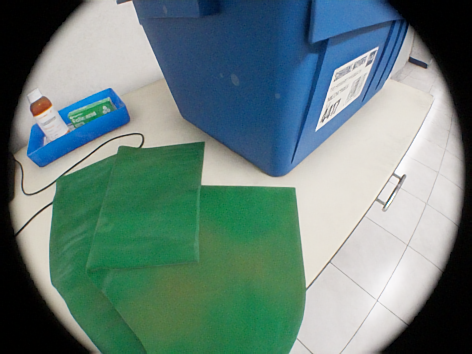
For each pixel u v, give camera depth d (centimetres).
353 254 105.6
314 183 29.4
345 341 78.4
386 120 38.8
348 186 28.5
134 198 29.6
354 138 35.6
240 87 22.9
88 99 51.0
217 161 34.5
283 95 19.2
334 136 36.4
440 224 108.7
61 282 20.4
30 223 28.5
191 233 24.8
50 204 30.7
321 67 17.7
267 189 29.2
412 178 136.1
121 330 16.7
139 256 22.2
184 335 17.8
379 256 102.8
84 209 29.5
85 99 50.5
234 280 21.2
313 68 17.9
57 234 26.6
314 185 29.2
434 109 197.8
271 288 20.3
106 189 32.0
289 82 18.0
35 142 41.9
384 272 96.6
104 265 21.3
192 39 23.7
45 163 38.1
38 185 34.7
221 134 34.7
